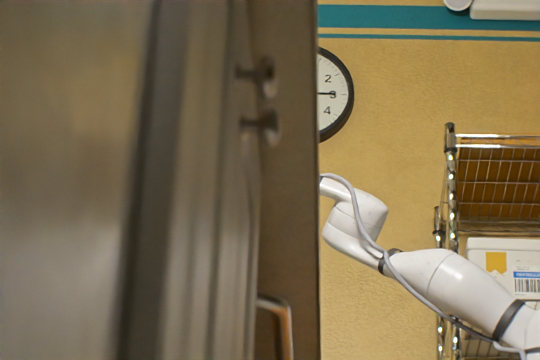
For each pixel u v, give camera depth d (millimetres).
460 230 3389
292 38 1248
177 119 722
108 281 562
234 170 1089
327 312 3318
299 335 1824
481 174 3209
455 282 2212
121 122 590
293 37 1247
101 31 536
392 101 3615
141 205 697
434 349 3258
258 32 1242
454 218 2951
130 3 608
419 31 3726
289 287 1698
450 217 2953
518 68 3653
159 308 667
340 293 3342
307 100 1336
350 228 2330
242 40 1152
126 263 679
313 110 1350
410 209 3451
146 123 736
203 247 864
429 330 3284
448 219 2955
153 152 712
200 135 848
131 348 657
